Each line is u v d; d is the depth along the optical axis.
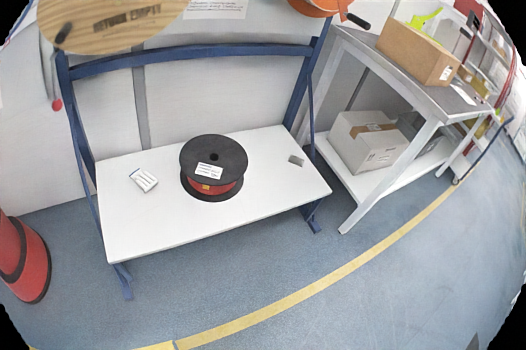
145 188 0.841
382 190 0.969
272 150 1.131
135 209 0.807
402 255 1.262
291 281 1.066
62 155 0.829
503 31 0.928
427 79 0.693
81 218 1.008
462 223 1.550
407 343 0.908
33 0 0.239
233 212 0.890
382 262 1.211
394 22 0.712
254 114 1.218
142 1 0.369
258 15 0.707
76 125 0.691
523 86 3.107
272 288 1.029
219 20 0.668
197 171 0.837
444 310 1.044
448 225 1.498
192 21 0.632
